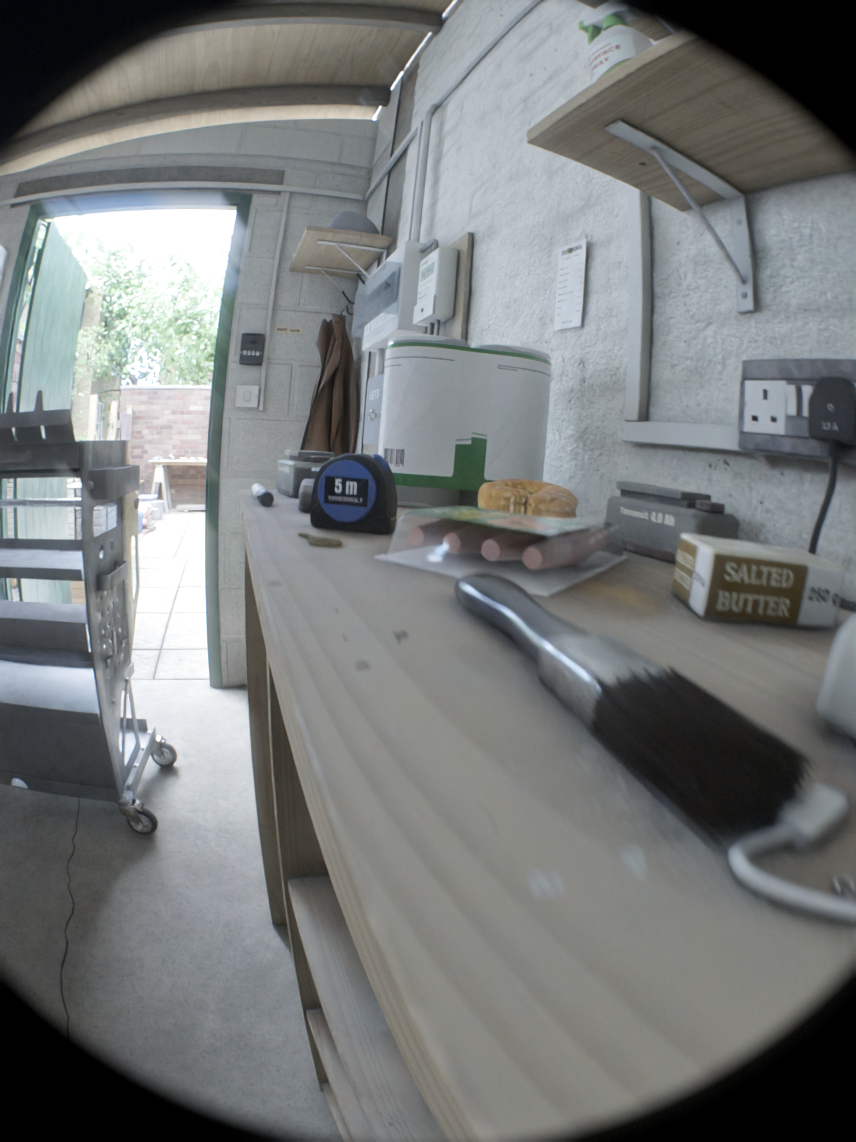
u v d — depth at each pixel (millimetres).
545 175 739
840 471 356
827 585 250
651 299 566
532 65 717
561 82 644
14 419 849
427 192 1265
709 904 75
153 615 2951
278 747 402
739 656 212
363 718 147
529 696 168
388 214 1639
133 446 7183
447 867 90
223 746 1725
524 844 97
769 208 372
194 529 5958
